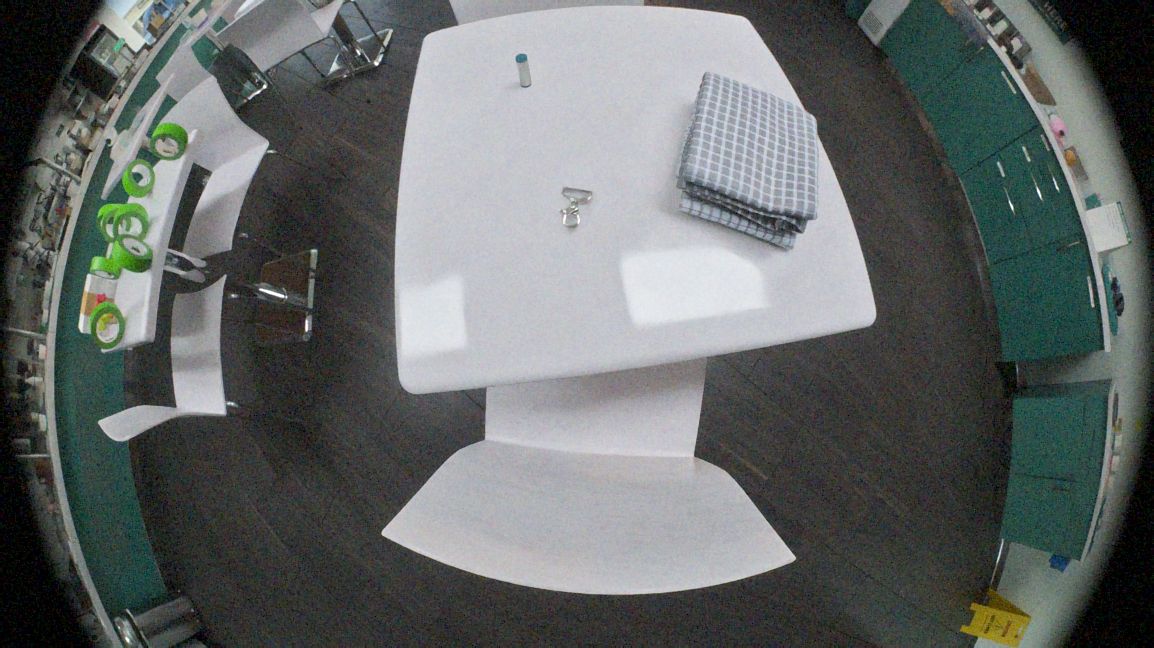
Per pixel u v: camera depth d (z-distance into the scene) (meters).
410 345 0.322
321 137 1.236
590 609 0.964
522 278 0.330
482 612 0.961
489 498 0.387
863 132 1.223
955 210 1.174
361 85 1.277
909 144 1.228
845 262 0.331
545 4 0.529
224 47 0.897
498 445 0.591
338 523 1.003
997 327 1.007
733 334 0.321
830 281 0.328
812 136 0.272
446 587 0.975
